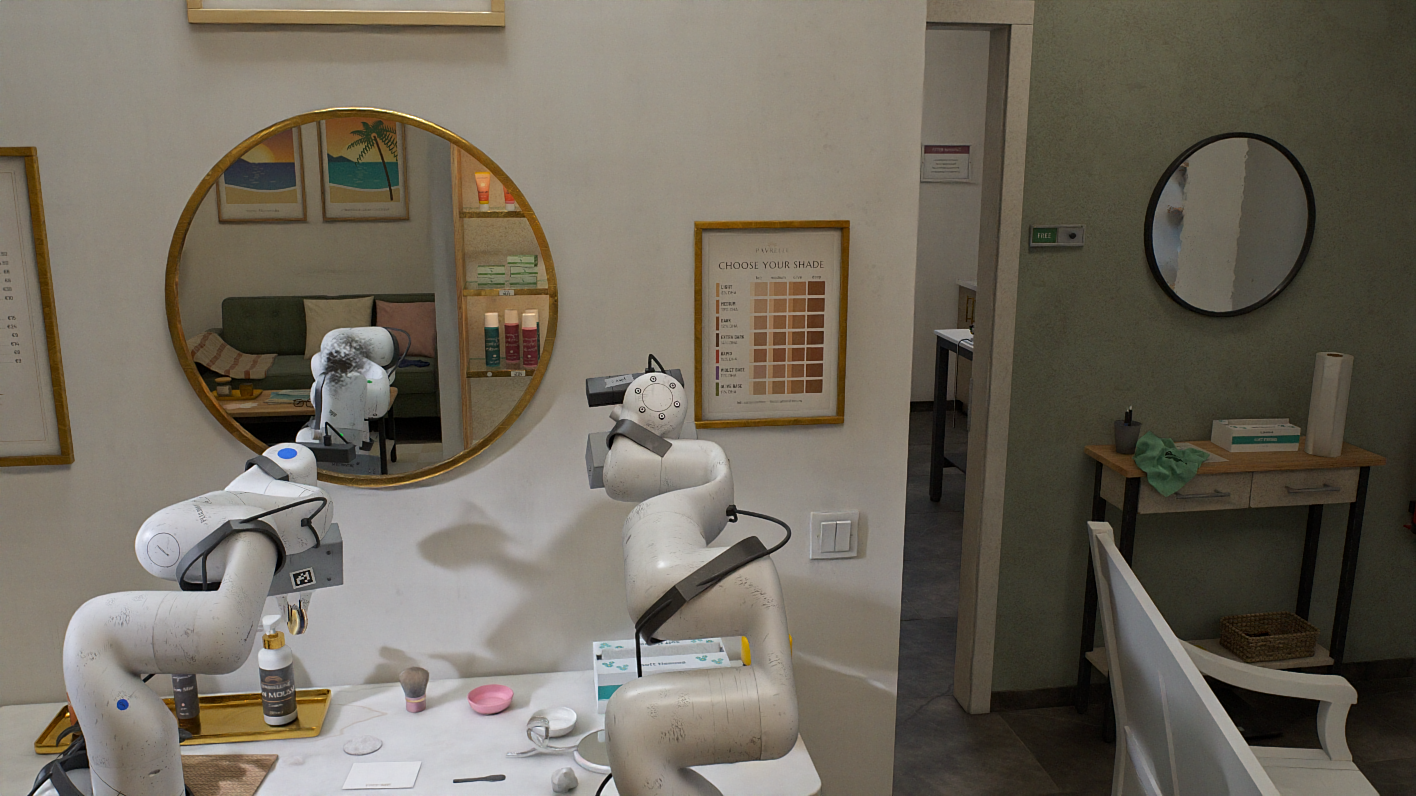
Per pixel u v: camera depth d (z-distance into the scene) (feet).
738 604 3.444
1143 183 11.043
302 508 4.714
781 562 6.647
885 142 6.189
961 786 10.701
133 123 5.595
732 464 6.467
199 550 3.974
